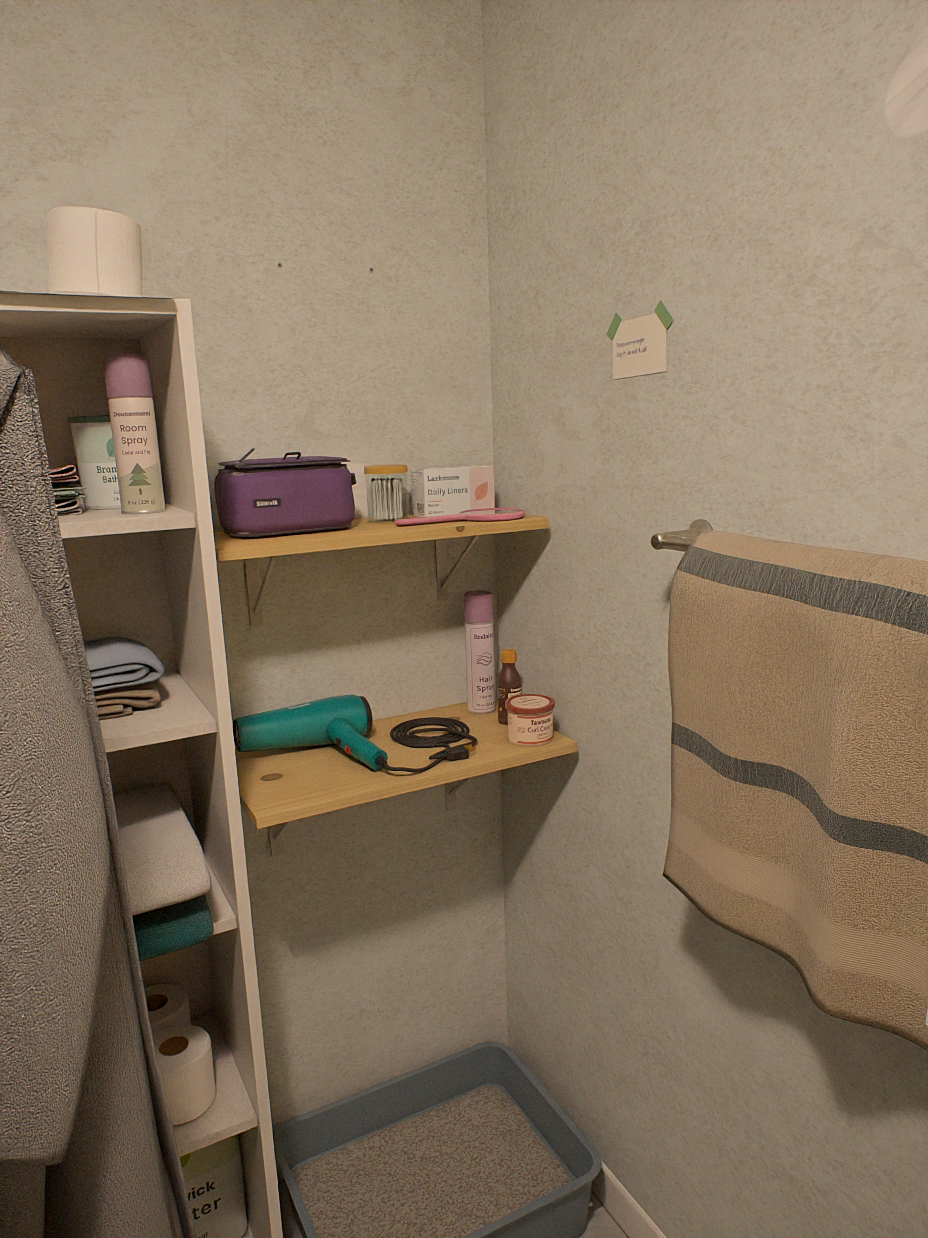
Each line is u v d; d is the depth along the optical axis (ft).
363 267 4.854
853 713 2.838
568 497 4.797
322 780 4.512
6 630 2.176
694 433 3.872
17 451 2.306
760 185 3.374
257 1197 4.735
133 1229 2.670
